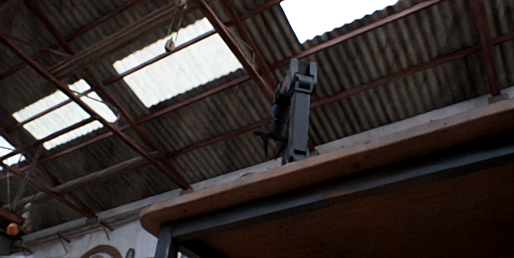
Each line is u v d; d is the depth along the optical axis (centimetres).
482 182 102.0
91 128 956.6
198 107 872.6
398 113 805.9
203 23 743.5
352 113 825.9
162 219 123.9
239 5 713.8
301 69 137.1
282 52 761.0
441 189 105.1
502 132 87.8
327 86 792.7
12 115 967.2
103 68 841.8
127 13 755.5
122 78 852.7
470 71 732.3
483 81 741.9
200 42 773.4
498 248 128.3
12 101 938.6
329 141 880.4
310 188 105.6
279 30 735.6
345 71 767.9
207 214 118.9
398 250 132.5
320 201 102.4
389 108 803.7
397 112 805.2
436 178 92.8
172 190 1047.5
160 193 1070.7
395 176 95.3
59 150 1017.0
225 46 771.3
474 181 101.8
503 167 97.0
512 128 86.8
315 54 754.7
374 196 109.0
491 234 121.7
